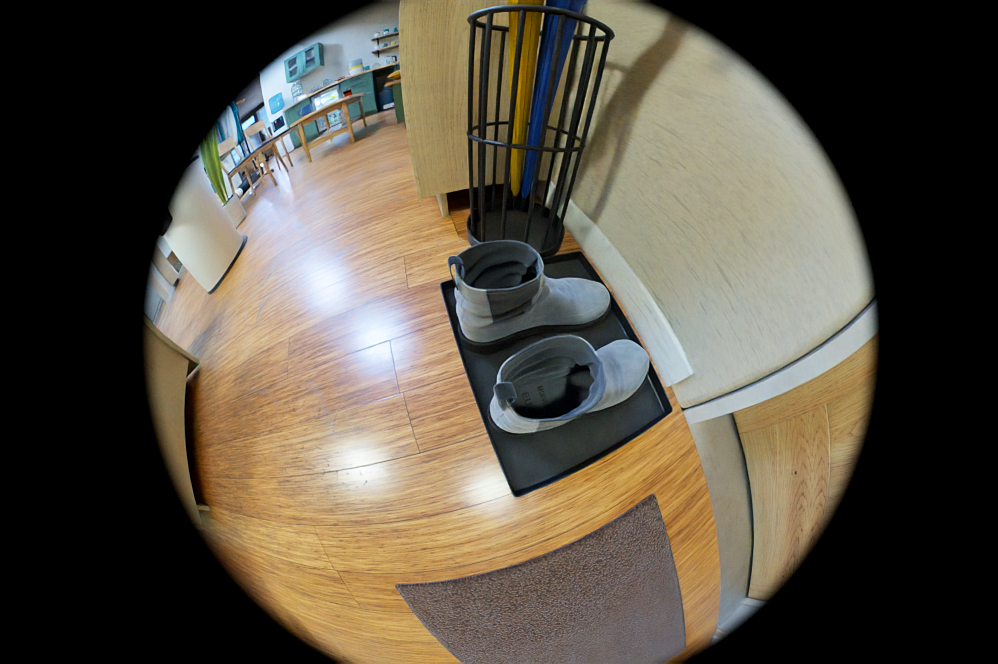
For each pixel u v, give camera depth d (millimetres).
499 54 169
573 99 292
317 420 301
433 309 411
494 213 534
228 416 244
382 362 361
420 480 288
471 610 177
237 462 204
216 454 179
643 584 194
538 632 152
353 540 218
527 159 359
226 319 353
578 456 316
